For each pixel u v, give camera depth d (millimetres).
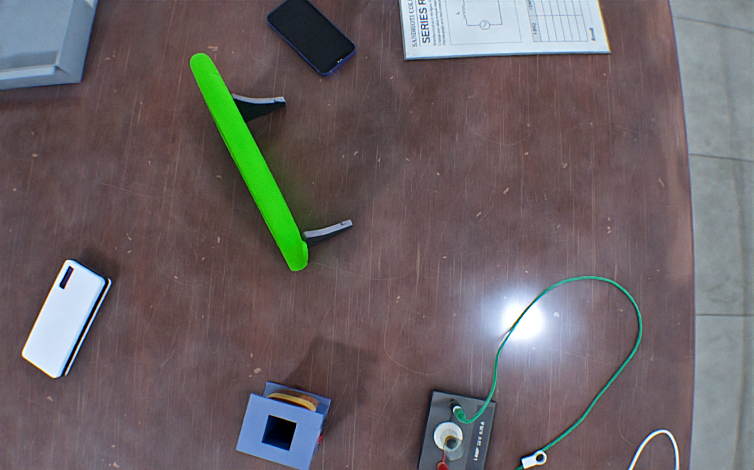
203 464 511
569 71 576
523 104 570
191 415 519
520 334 531
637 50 581
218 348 530
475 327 532
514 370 525
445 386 523
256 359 528
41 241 549
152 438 515
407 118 568
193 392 523
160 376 525
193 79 577
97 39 588
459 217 550
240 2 593
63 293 516
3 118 573
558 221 549
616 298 536
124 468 510
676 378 522
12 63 581
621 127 566
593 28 582
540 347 528
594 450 511
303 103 571
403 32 582
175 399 522
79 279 519
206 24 588
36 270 543
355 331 532
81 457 511
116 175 560
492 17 584
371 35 584
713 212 1452
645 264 541
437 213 551
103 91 577
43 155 565
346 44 573
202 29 587
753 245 1435
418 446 514
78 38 563
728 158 1478
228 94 377
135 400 521
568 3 588
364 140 564
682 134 564
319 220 551
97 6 596
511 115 568
